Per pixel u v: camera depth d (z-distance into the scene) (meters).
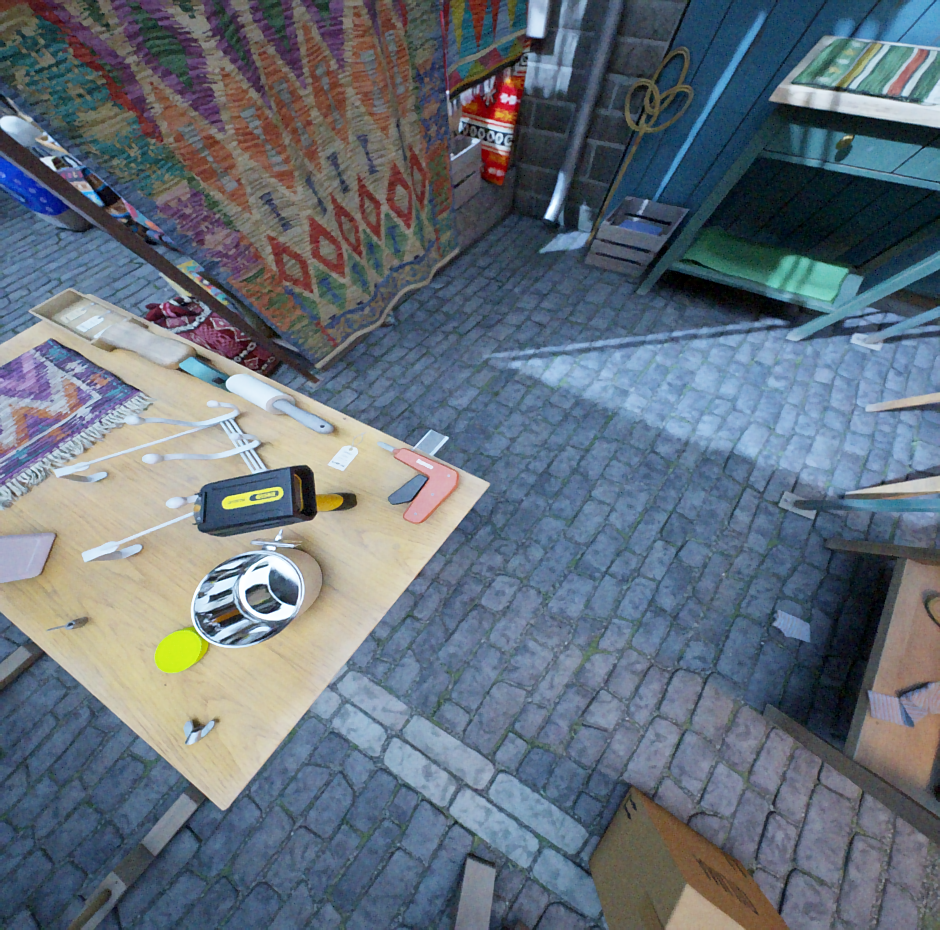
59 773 0.858
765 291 1.232
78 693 0.931
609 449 1.190
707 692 0.883
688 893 0.593
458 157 1.222
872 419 1.204
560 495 1.125
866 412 1.216
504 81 1.121
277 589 0.371
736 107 1.066
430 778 0.829
